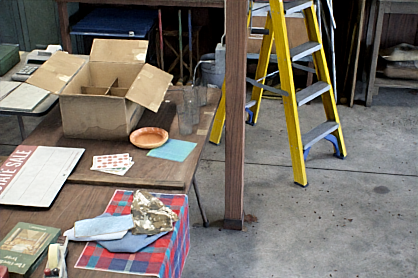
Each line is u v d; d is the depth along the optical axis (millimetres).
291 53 3274
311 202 3272
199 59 5143
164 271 1730
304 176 3391
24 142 2399
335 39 4854
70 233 1827
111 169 2197
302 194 3343
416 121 4148
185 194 2050
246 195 3339
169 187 2071
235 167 2870
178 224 1908
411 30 4716
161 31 4521
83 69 2609
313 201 3280
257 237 2998
